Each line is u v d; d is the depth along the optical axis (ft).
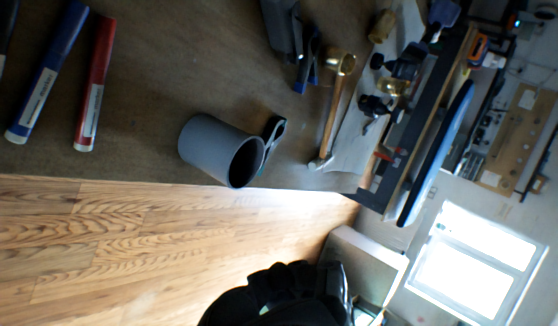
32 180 4.209
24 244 4.428
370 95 3.315
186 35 1.515
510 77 14.768
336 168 3.593
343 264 14.148
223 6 1.613
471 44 7.431
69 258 5.057
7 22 0.947
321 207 12.642
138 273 6.344
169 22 1.425
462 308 15.322
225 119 1.927
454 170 13.530
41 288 4.867
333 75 2.742
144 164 1.607
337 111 3.069
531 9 14.039
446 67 7.644
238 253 9.027
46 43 1.102
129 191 5.454
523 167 14.229
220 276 8.751
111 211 5.333
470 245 15.417
